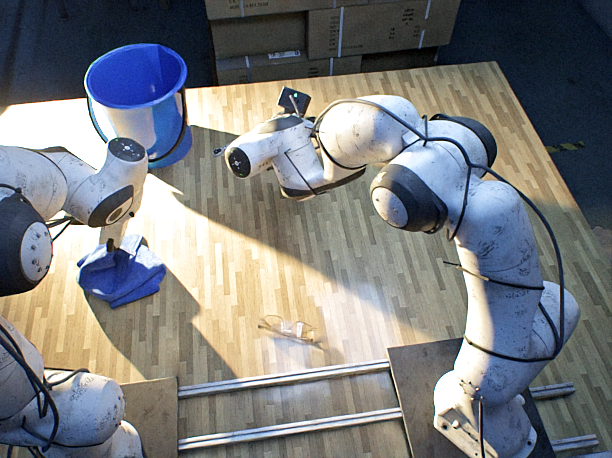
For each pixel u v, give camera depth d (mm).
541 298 855
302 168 1060
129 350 1235
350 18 2322
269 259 1382
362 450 1106
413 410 1128
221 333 1260
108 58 1464
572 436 1122
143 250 1380
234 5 2174
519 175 1554
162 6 3395
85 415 753
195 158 1593
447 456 1074
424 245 1408
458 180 736
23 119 1691
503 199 704
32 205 640
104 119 1692
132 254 1277
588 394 1175
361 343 1245
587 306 1303
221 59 2470
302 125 1057
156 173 1557
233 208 1481
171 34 3238
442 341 1220
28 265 572
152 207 1483
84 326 1270
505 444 1021
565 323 840
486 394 795
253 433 1109
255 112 1712
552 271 1361
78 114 1705
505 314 770
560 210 1478
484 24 3302
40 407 721
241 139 1080
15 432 752
